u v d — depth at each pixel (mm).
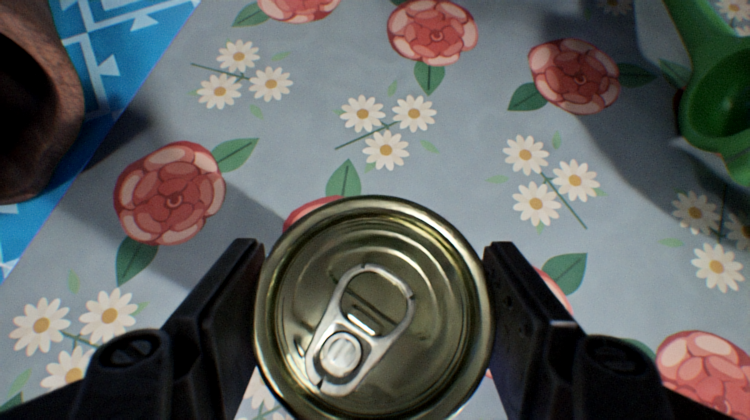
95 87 227
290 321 97
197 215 201
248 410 169
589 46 250
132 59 235
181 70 234
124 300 184
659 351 183
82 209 200
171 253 193
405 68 240
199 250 194
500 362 94
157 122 221
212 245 195
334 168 213
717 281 196
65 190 203
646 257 199
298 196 206
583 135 225
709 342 185
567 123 228
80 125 185
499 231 202
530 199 209
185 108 225
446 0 262
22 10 145
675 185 215
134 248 194
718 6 266
